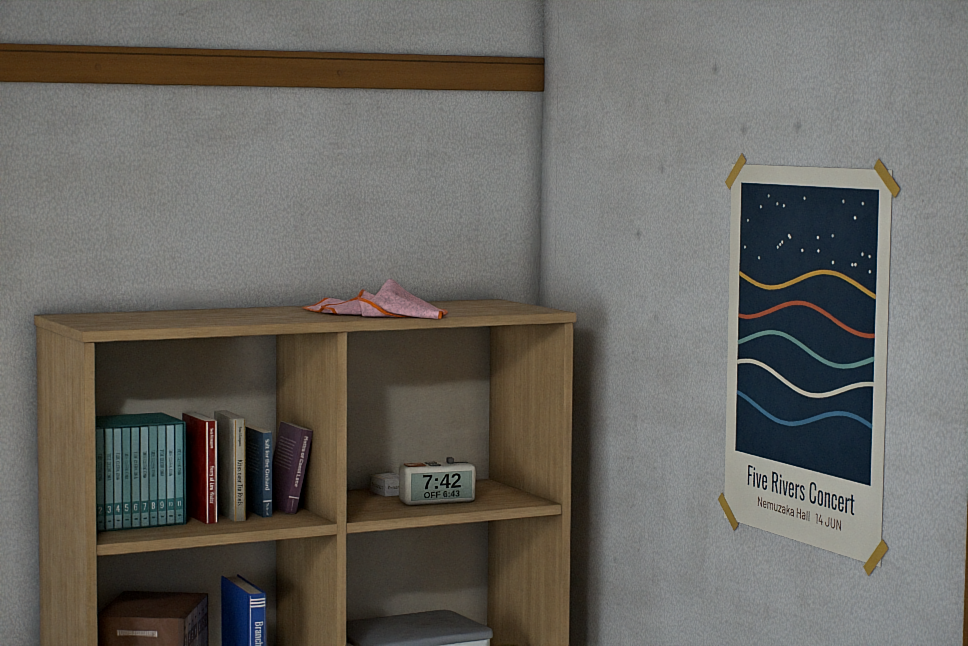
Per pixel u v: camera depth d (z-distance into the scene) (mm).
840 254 3075
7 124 3441
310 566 3570
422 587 3866
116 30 3511
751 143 3279
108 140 3523
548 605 3710
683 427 3494
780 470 3237
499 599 3886
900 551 2974
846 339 3070
